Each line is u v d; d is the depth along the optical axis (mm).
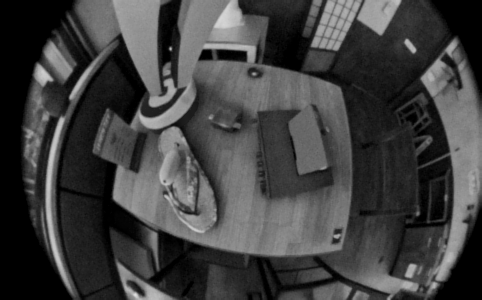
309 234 278
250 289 715
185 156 294
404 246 629
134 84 612
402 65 701
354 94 1388
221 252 751
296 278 610
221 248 259
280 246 267
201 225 260
